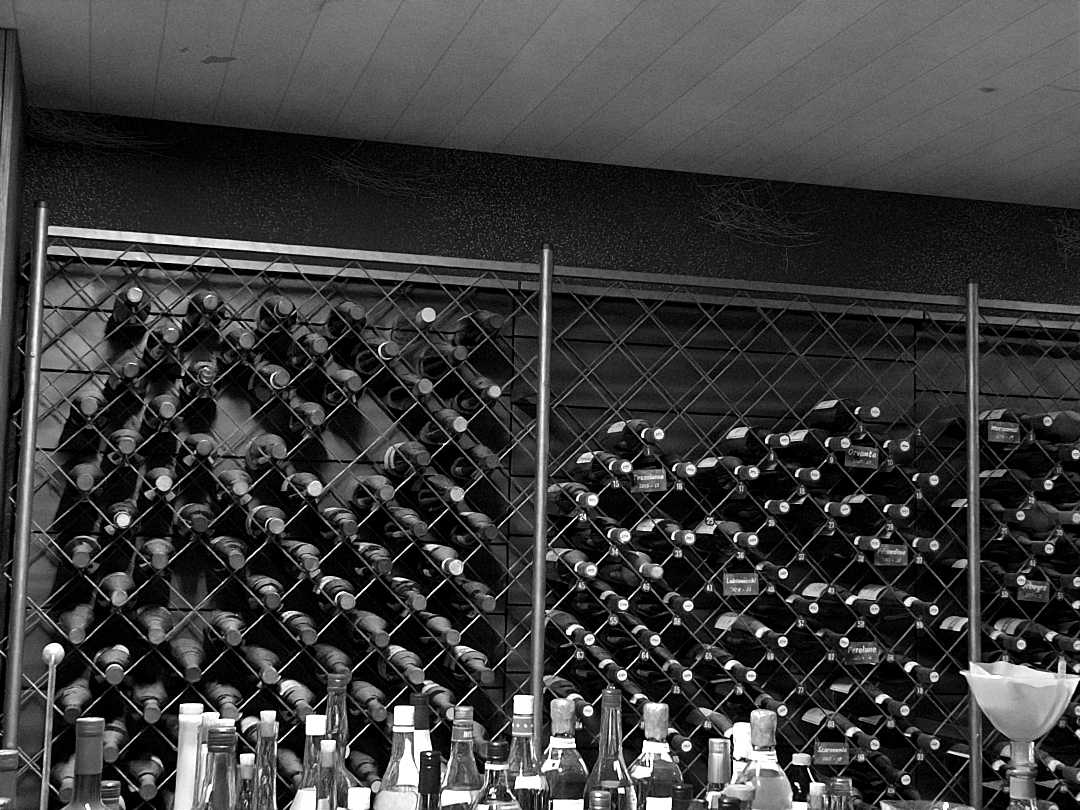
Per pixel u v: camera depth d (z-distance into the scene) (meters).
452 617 3.341
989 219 3.861
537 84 3.009
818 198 3.736
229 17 2.679
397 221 3.441
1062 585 3.464
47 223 2.935
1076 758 3.731
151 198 3.297
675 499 3.508
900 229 3.791
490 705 3.346
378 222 3.429
